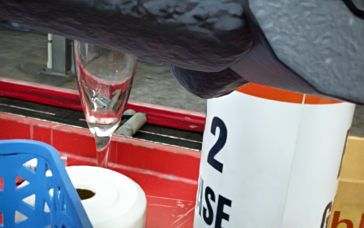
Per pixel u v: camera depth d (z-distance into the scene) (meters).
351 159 0.373
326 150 0.168
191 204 0.444
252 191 0.172
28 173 0.268
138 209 0.315
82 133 0.502
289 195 0.170
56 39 3.312
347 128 0.173
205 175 0.187
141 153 0.489
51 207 0.261
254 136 0.166
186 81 0.086
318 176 0.171
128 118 2.470
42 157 0.263
